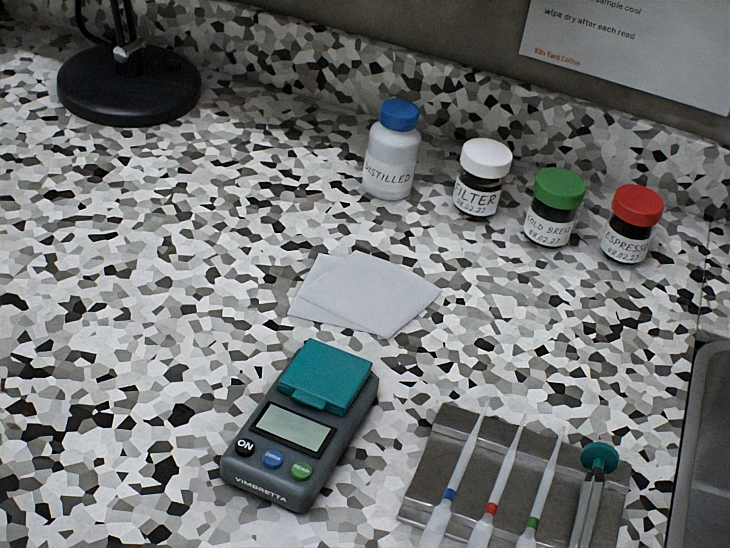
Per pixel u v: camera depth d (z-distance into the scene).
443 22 1.077
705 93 1.017
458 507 0.754
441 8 1.069
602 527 0.755
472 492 0.766
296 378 0.782
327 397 0.771
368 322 0.890
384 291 0.923
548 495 0.772
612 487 0.781
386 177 1.010
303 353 0.802
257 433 0.750
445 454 0.790
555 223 0.979
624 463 0.805
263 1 1.129
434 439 0.800
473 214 1.017
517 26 1.053
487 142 1.011
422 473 0.773
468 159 0.989
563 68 1.062
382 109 0.987
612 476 0.793
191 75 1.126
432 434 0.804
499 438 0.809
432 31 1.086
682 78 1.017
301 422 0.761
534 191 0.981
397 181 1.014
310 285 0.917
